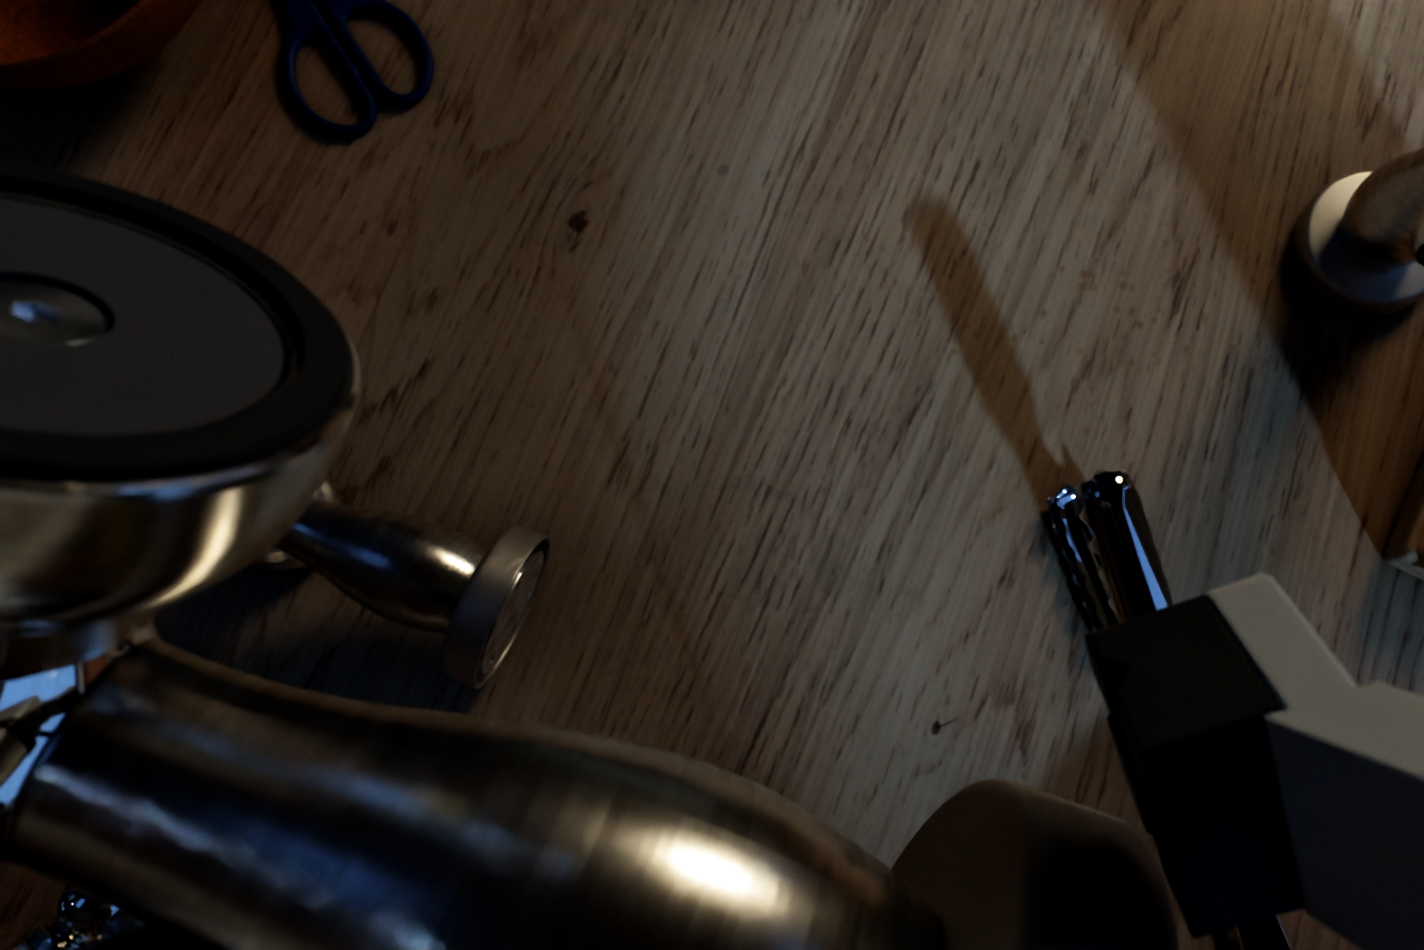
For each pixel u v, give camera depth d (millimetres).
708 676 395
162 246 87
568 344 417
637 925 82
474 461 408
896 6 445
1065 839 93
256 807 83
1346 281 412
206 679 88
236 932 82
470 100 435
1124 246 427
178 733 84
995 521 406
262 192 427
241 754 84
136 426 70
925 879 105
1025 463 410
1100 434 412
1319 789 77
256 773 84
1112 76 440
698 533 404
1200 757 80
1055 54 441
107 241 84
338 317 418
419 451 409
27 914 377
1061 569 403
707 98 436
